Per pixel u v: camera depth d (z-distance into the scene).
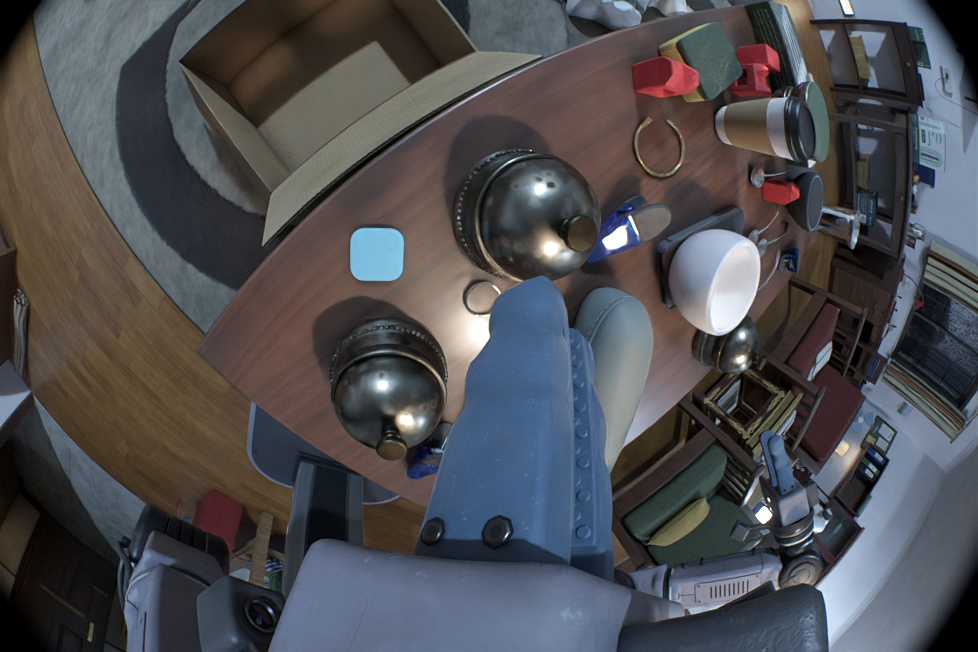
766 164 0.268
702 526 1.261
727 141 0.227
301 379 0.235
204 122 0.439
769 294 0.385
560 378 0.063
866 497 1.191
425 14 0.401
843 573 0.960
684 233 0.265
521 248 0.166
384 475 0.310
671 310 0.318
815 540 1.396
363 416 0.183
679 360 0.365
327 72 0.492
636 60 0.184
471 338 0.262
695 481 1.101
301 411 0.248
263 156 0.459
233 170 0.525
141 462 0.738
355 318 0.227
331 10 0.411
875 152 0.801
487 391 0.064
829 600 0.879
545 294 0.085
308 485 0.558
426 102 0.330
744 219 0.295
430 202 0.205
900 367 1.205
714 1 0.525
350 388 0.186
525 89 0.183
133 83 0.276
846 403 1.025
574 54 0.175
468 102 0.179
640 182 0.239
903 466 0.992
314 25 0.419
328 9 0.407
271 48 0.413
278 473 0.624
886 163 0.741
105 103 0.248
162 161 0.431
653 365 0.351
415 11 0.414
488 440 0.051
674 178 0.245
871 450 1.425
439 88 0.346
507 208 0.159
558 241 0.163
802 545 0.186
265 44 0.391
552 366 0.062
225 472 0.882
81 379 0.511
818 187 0.259
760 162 0.264
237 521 0.892
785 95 0.166
